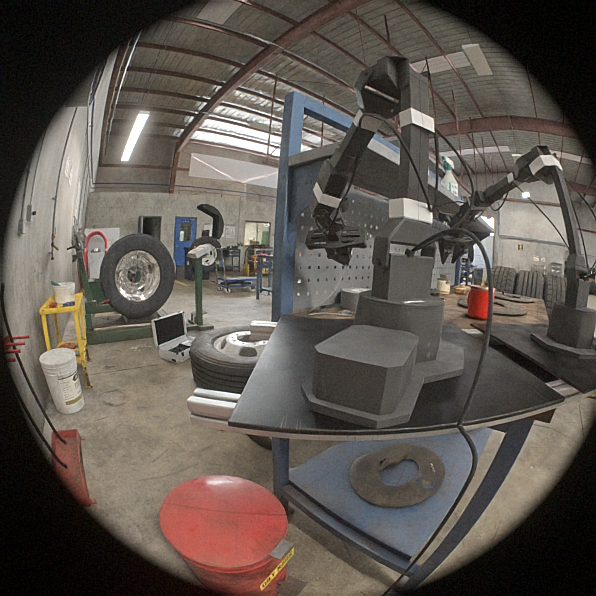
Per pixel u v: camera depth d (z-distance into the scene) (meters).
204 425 0.246
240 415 0.222
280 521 0.491
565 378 0.253
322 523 0.697
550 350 0.368
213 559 0.341
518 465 0.982
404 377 0.235
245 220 11.668
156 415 1.466
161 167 12.978
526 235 15.411
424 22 4.574
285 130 0.683
